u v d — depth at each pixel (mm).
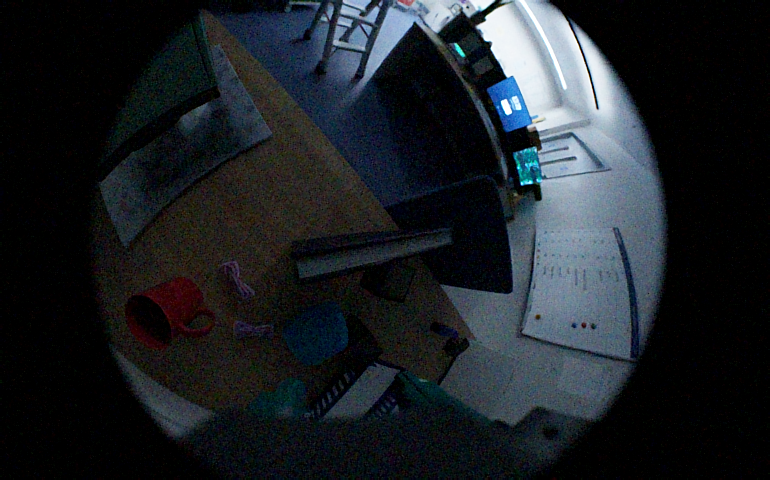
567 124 1429
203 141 145
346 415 285
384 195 1276
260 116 196
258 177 216
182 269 141
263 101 200
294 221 255
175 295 103
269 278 229
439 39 731
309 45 792
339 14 442
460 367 543
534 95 2315
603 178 657
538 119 2213
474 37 679
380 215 357
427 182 1601
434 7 1701
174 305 93
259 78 184
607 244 477
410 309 417
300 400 53
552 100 2024
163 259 120
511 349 680
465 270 436
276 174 233
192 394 102
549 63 1307
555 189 1164
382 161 1265
